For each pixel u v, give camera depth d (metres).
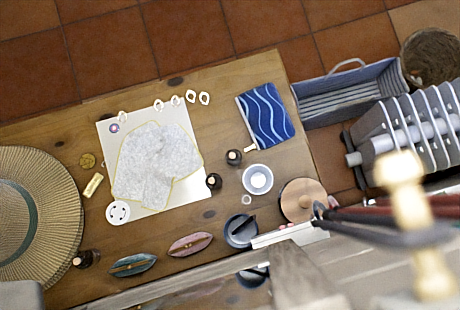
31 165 1.170
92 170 1.216
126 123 1.235
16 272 1.124
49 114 1.242
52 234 1.139
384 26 2.115
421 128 1.420
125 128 1.233
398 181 0.253
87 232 1.190
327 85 1.943
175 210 1.198
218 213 1.195
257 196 1.202
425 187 1.680
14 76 2.088
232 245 1.090
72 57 2.101
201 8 2.135
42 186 1.157
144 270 1.131
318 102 2.055
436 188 1.452
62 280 1.172
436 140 1.438
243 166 1.215
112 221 1.188
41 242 1.134
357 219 0.487
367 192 1.992
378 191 1.993
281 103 1.227
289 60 2.092
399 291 0.294
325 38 2.108
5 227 1.047
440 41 1.883
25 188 1.151
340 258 0.629
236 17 2.127
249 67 1.259
